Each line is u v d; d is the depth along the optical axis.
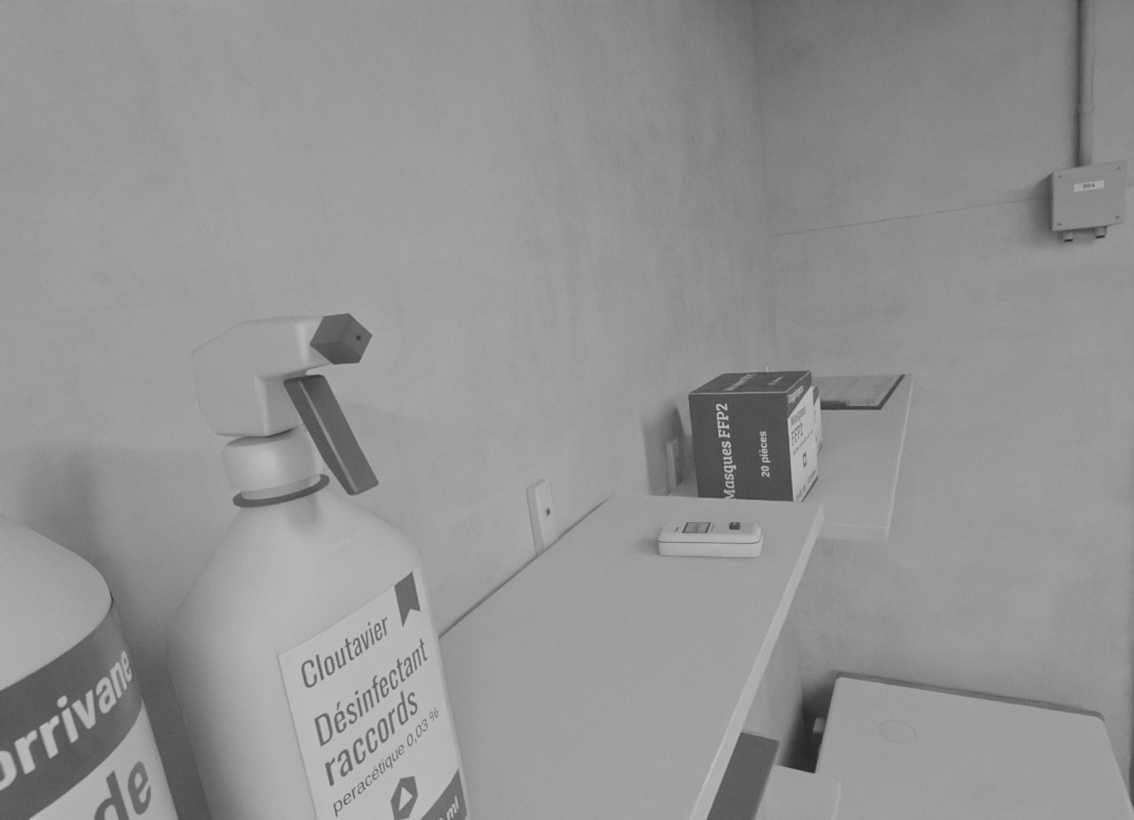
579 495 0.738
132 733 0.180
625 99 0.870
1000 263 1.395
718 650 0.441
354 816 0.251
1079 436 1.404
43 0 0.304
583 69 0.768
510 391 0.625
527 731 0.387
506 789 0.345
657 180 0.963
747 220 1.412
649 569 0.571
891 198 1.457
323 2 0.443
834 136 1.478
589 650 0.461
